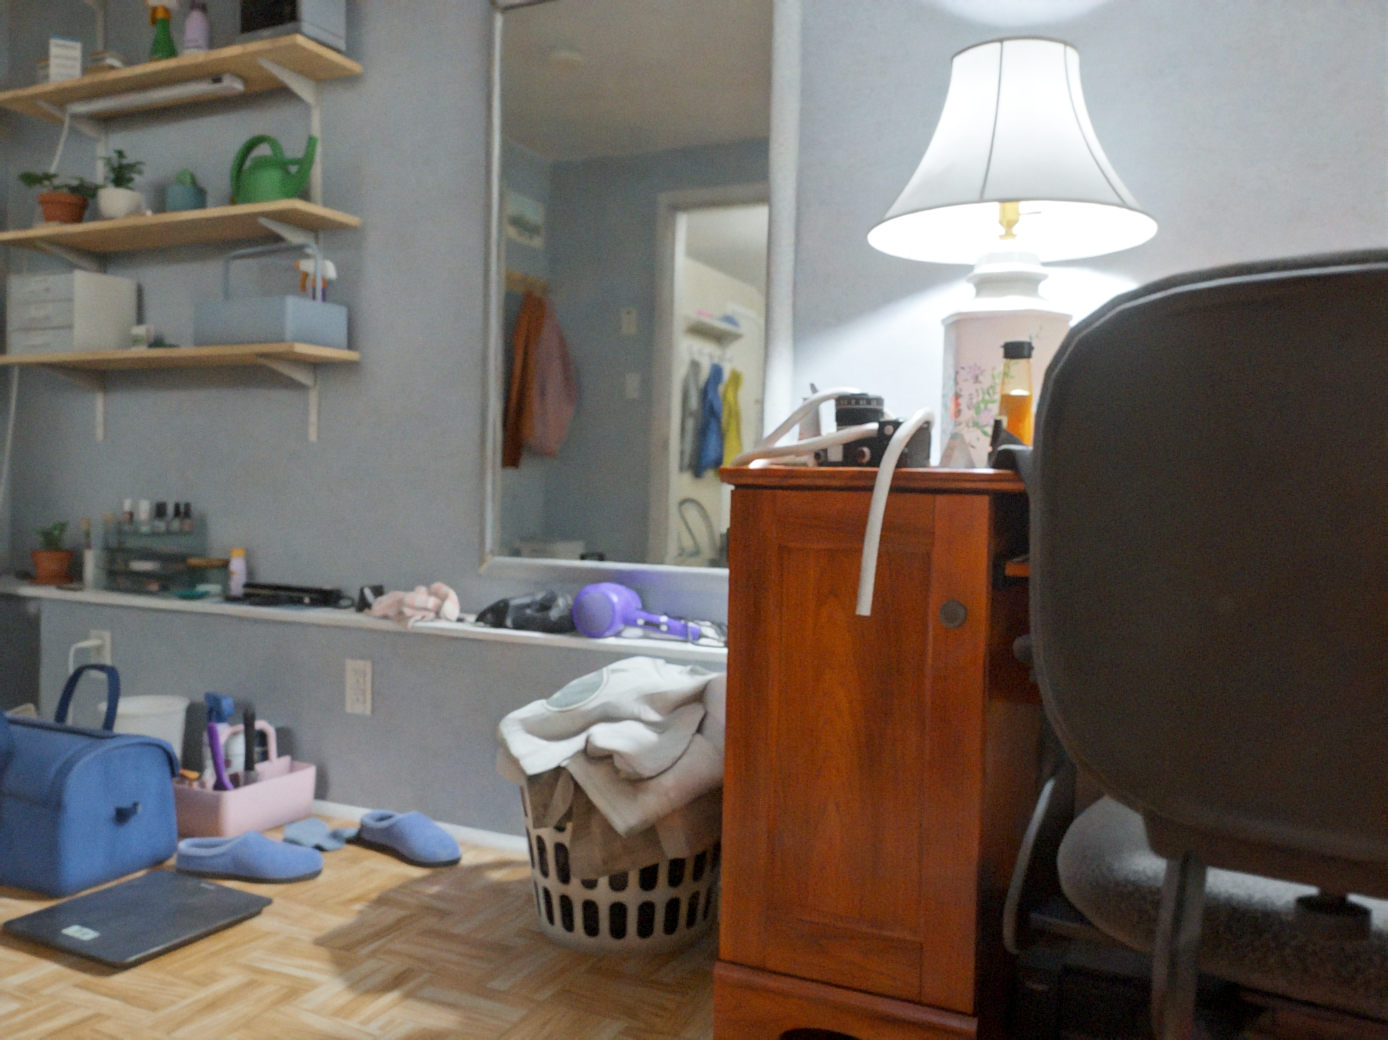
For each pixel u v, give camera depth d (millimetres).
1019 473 1261
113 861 1987
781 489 1413
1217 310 778
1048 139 1605
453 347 2474
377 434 2571
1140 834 977
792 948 1403
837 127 2090
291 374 2567
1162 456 803
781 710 1409
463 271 2458
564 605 2189
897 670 1345
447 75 2463
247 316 2461
